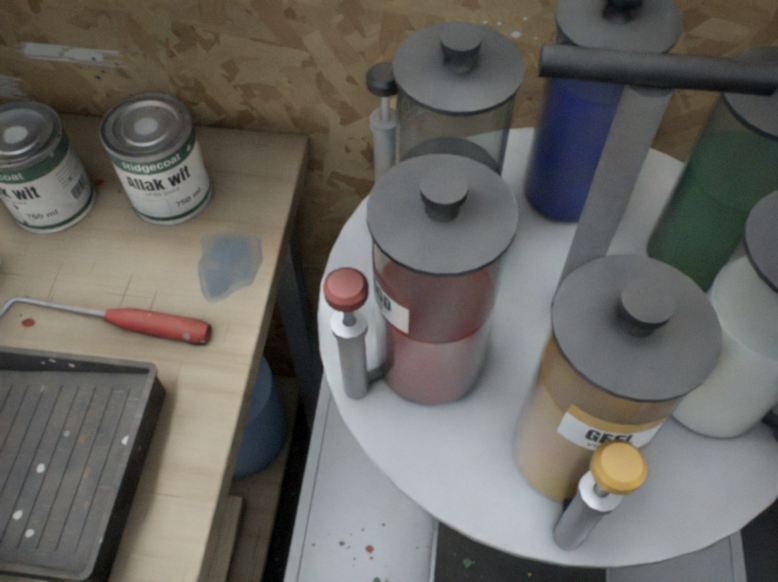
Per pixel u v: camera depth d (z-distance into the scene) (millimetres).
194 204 905
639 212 813
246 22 853
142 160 816
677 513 640
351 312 581
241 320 841
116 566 700
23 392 773
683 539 628
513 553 629
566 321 479
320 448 1012
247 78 924
